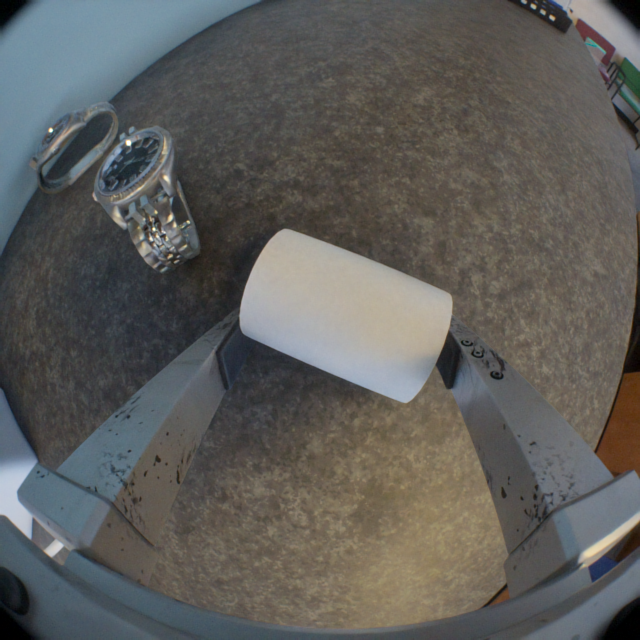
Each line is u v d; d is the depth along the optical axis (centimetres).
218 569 10.3
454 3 19.7
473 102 14.6
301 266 8.7
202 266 13.1
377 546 10.4
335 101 14.8
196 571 10.3
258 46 16.9
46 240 14.5
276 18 18.2
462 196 13.2
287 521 10.8
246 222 13.4
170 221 9.8
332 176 13.7
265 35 17.3
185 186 14.1
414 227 13.0
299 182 13.7
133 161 9.4
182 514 11.0
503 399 5.5
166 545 10.6
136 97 16.7
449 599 9.2
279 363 12.1
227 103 15.3
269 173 13.9
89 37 9.8
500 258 12.5
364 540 10.5
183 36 18.1
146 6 11.4
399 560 10.1
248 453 11.5
